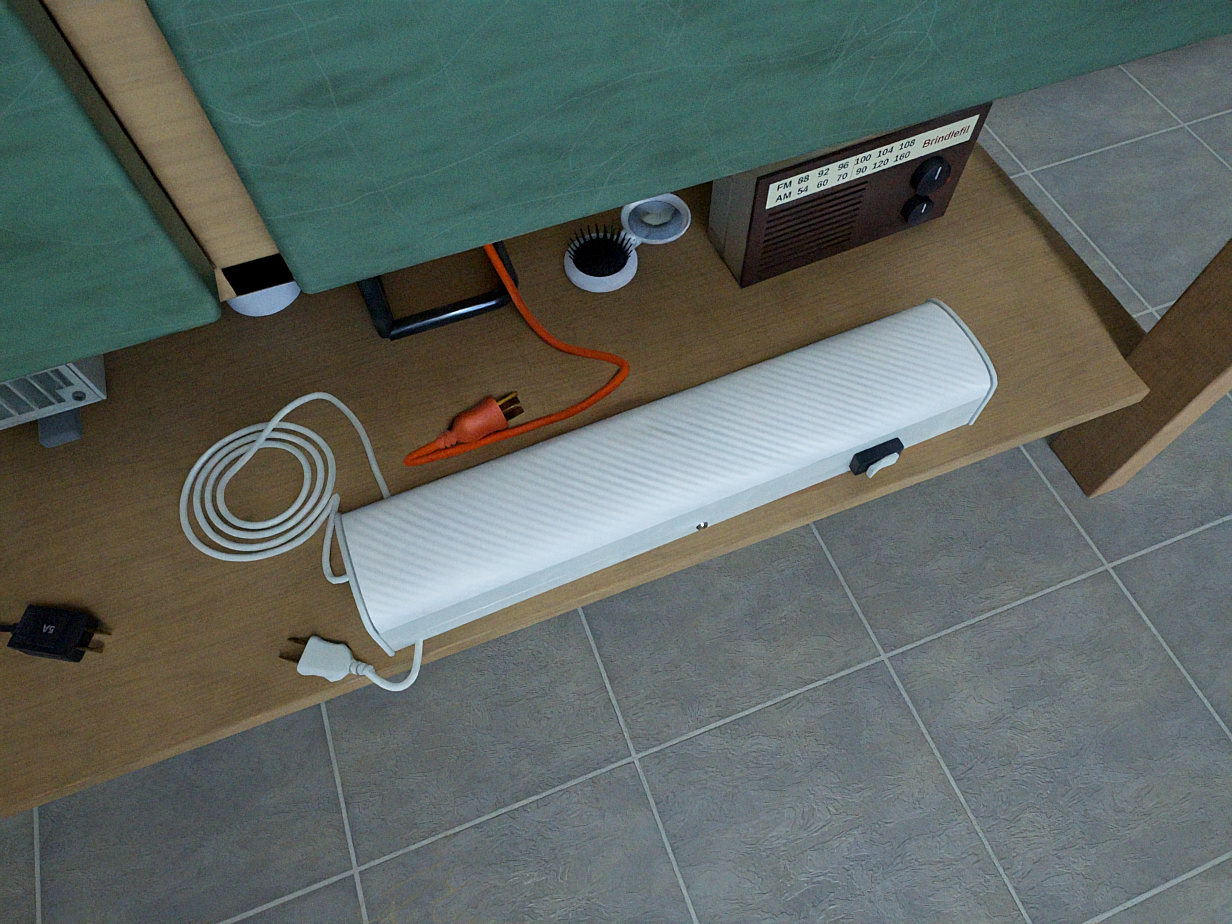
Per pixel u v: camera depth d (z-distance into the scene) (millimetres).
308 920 599
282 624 564
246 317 697
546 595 571
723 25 173
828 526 748
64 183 150
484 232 197
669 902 602
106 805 639
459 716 669
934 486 767
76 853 623
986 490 764
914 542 739
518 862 616
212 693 541
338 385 661
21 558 590
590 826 627
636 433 561
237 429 642
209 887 610
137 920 600
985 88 219
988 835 621
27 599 575
